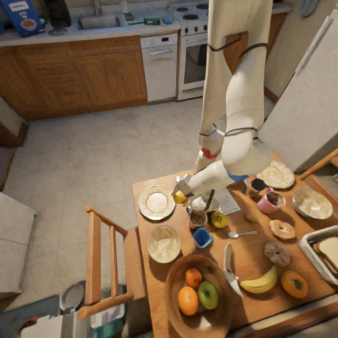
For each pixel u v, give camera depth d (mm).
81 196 1721
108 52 1946
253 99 321
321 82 1352
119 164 1955
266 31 318
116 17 2083
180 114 2486
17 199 1722
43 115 2381
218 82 451
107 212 1612
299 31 2064
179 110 2543
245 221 796
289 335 444
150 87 2357
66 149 2107
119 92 2313
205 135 675
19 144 2118
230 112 345
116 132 2281
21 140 2154
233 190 893
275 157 1017
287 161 1781
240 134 325
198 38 2034
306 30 1991
